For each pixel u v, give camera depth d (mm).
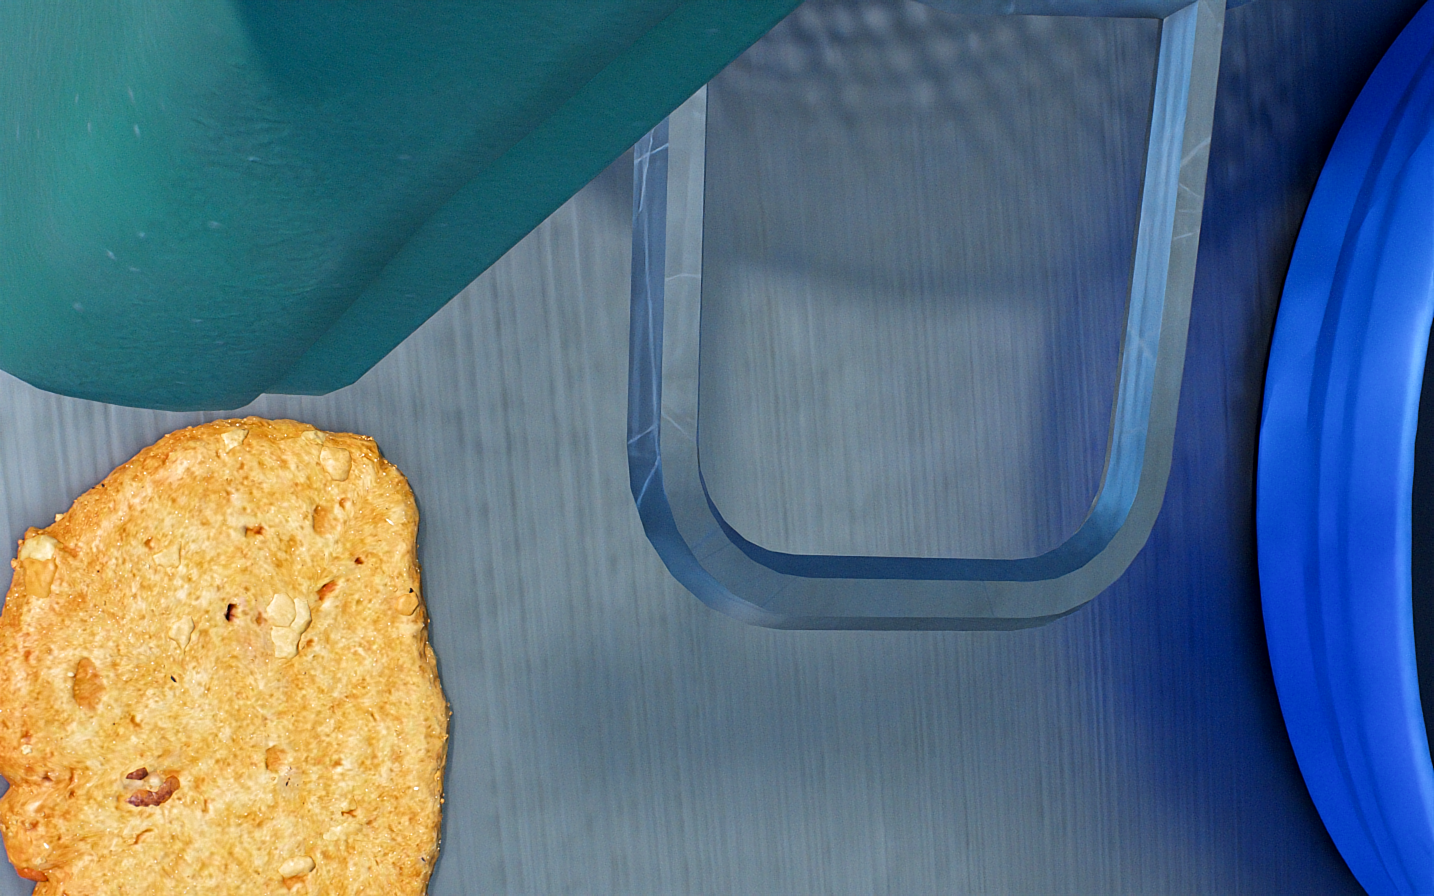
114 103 51
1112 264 270
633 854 246
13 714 207
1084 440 270
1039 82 262
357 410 226
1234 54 276
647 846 246
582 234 236
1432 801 257
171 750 214
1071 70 264
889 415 256
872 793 260
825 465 253
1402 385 250
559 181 52
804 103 248
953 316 259
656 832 247
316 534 219
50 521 212
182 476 212
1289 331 276
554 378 236
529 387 235
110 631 210
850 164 251
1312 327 272
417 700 226
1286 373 275
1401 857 267
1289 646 278
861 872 260
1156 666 278
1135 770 278
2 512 210
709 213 243
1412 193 255
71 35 54
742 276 246
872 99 252
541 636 238
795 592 168
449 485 232
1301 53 282
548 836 241
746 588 166
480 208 53
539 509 237
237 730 217
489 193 52
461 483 232
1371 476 254
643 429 162
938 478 260
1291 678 280
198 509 213
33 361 64
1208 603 282
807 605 169
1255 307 281
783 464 250
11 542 211
